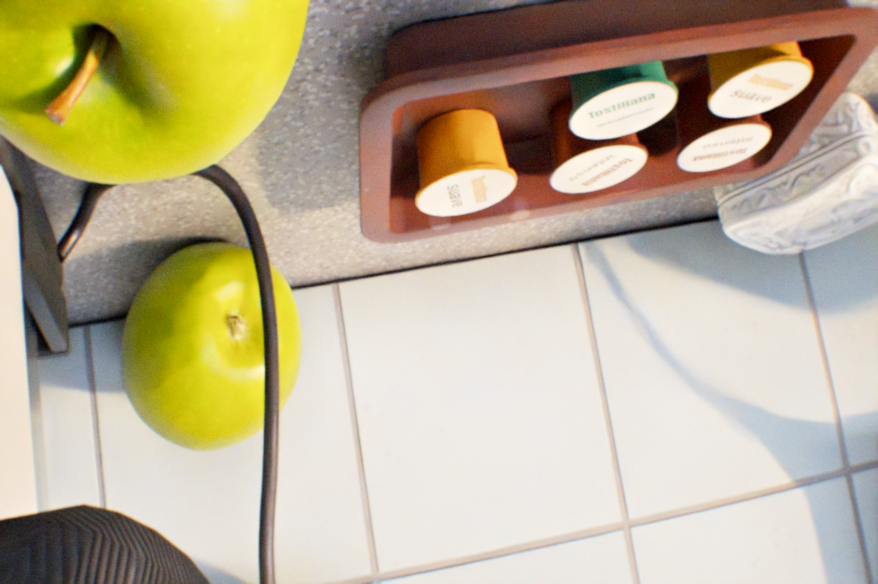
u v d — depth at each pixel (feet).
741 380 2.229
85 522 0.247
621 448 2.168
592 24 1.394
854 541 2.167
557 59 1.337
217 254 1.790
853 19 1.377
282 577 2.041
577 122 1.499
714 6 1.411
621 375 2.206
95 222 1.737
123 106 0.810
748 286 2.283
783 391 2.232
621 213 2.191
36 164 1.523
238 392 1.752
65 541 0.239
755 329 2.260
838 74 1.523
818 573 2.143
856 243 2.335
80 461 2.054
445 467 2.124
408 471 2.115
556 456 2.151
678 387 2.212
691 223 2.306
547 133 1.750
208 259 1.778
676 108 1.696
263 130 1.582
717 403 2.212
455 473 2.123
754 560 2.138
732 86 1.488
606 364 2.208
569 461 2.151
